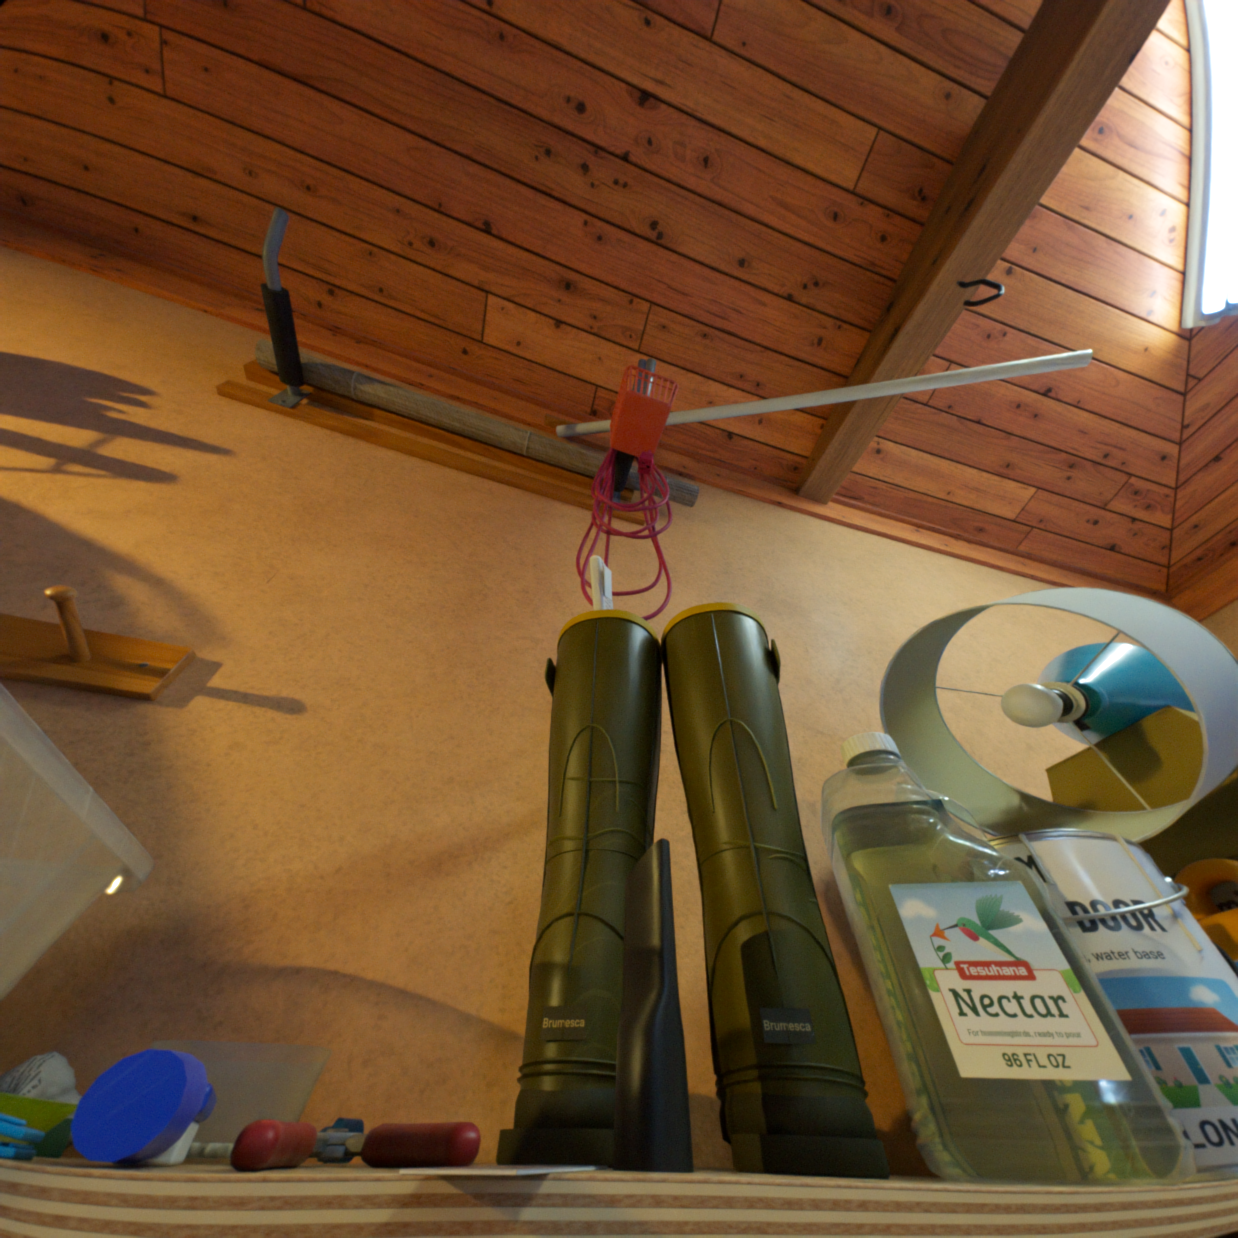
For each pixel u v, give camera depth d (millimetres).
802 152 1386
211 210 1383
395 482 1120
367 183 1368
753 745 453
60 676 614
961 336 1632
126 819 551
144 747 603
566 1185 168
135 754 595
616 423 1086
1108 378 1728
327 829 596
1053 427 1798
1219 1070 313
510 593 980
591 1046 312
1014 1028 283
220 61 1248
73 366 1051
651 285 1506
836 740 975
